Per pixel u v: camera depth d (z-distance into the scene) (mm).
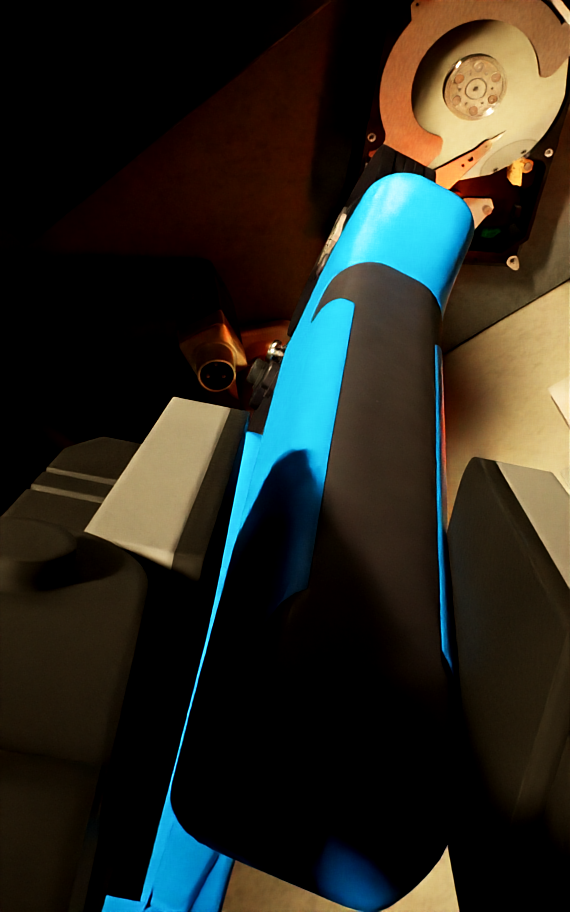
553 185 548
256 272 556
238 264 551
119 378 556
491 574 72
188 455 69
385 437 98
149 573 53
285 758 62
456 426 564
